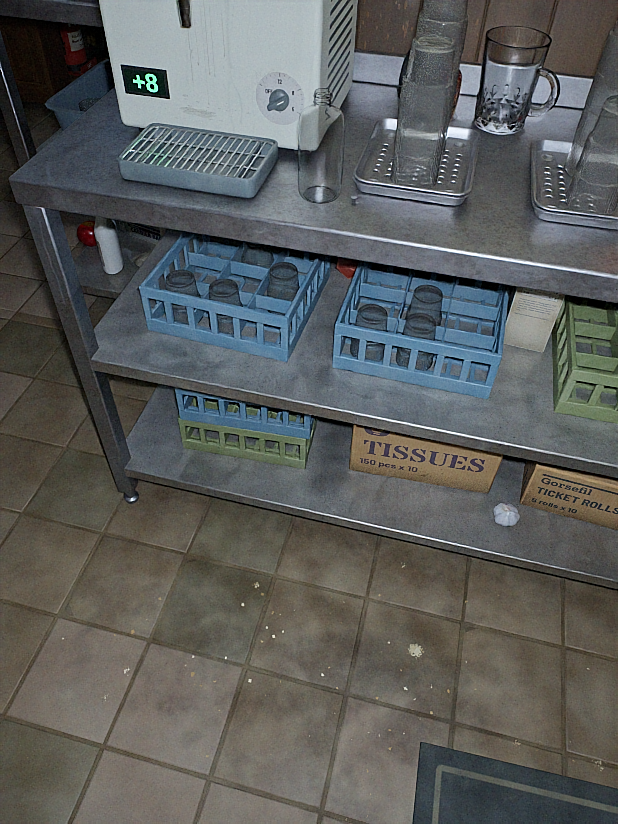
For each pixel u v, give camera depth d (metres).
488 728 1.185
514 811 1.092
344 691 1.225
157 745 1.153
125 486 1.439
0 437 1.621
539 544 1.286
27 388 1.740
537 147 0.971
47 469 1.558
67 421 1.662
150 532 1.447
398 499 1.352
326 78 0.903
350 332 1.081
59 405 1.699
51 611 1.318
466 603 1.350
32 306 1.970
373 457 1.351
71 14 1.255
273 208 0.864
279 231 0.853
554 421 1.077
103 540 1.430
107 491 1.519
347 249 0.846
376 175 0.916
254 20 0.832
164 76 0.912
